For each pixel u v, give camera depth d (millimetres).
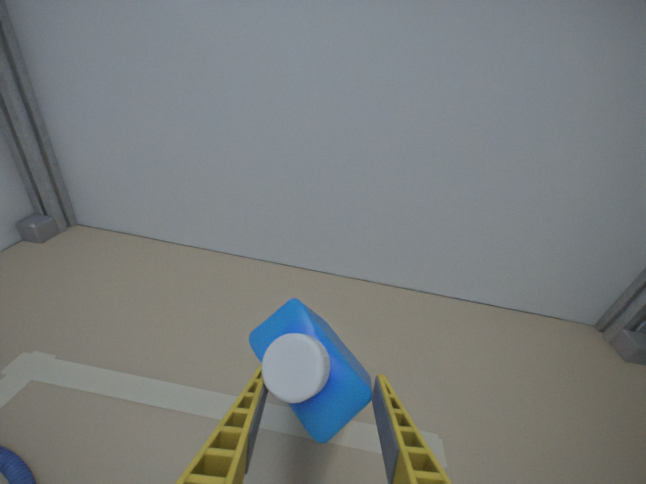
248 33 404
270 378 152
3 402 325
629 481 345
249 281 540
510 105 406
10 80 449
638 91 379
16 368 356
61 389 344
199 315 461
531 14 356
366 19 379
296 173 496
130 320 436
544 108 402
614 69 372
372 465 323
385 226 523
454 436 361
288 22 392
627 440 387
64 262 516
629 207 452
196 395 359
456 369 442
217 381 377
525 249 510
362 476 313
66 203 579
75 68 458
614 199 449
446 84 403
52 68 463
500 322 541
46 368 361
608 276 514
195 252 589
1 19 424
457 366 447
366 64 404
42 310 429
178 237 597
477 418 384
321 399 172
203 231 581
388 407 149
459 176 463
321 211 525
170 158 512
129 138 504
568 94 391
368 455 331
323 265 584
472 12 362
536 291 549
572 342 523
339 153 470
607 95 386
